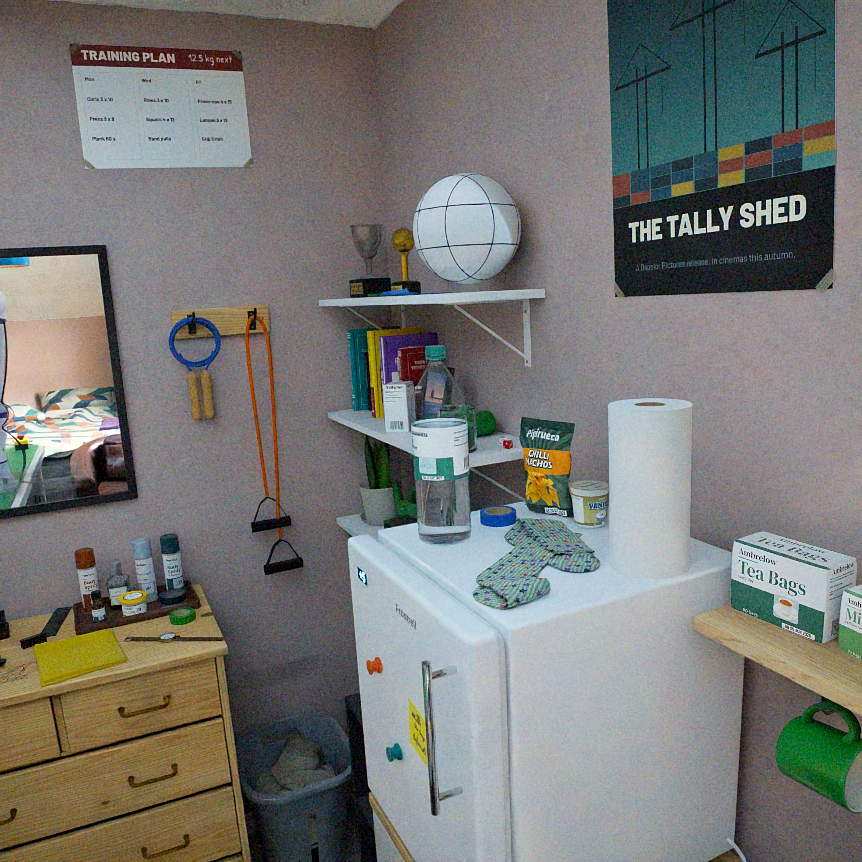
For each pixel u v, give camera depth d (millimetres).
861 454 886
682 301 1125
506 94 1484
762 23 924
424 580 1026
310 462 2150
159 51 1808
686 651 1003
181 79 1840
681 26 1046
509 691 887
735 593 958
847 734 798
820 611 850
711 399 1098
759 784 1102
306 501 2163
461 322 1793
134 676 1588
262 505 2106
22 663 1605
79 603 1878
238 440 2048
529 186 1455
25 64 1687
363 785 1911
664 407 957
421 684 999
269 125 1955
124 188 1824
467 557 1100
